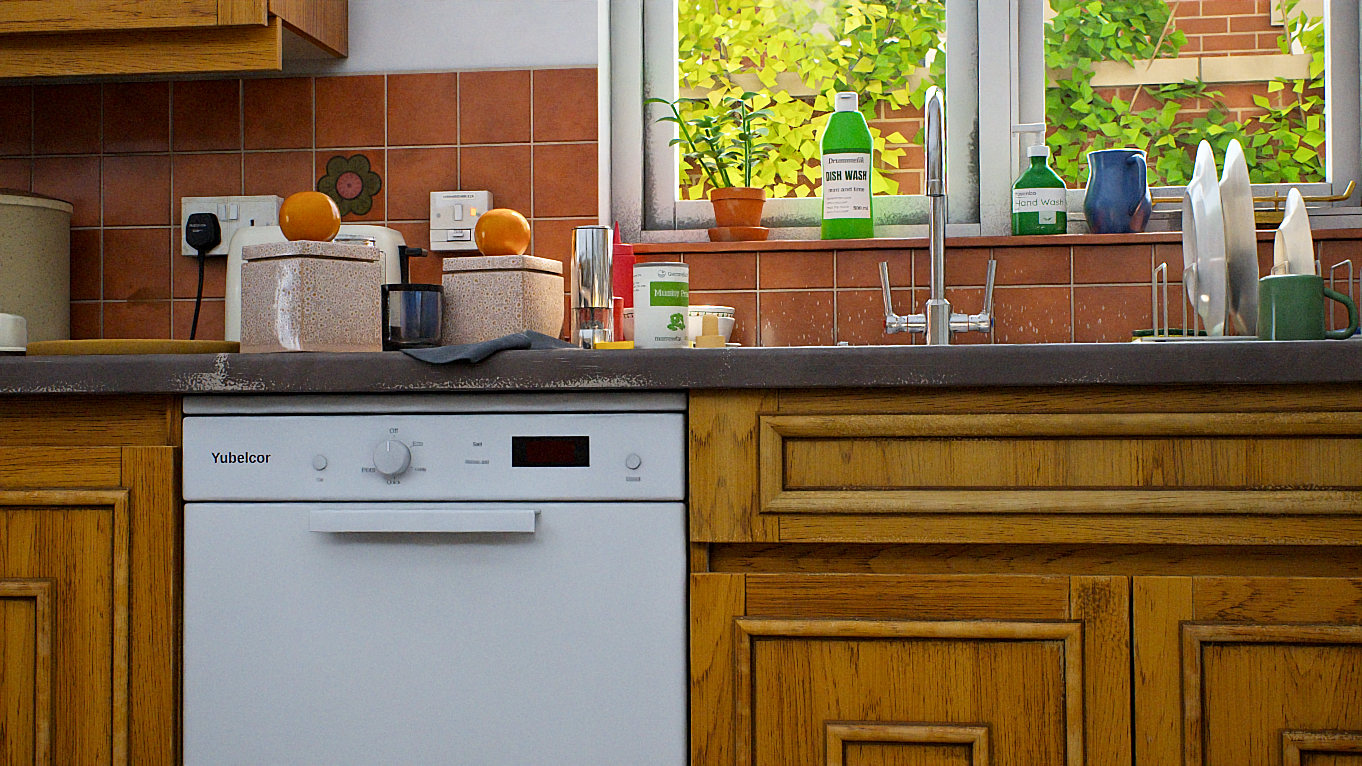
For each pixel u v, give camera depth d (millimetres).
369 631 2198
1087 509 2067
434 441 2189
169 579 2221
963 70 2871
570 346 2356
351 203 2859
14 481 2252
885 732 2089
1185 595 2054
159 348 2276
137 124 2912
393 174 2851
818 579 2112
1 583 2245
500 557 2178
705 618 2129
